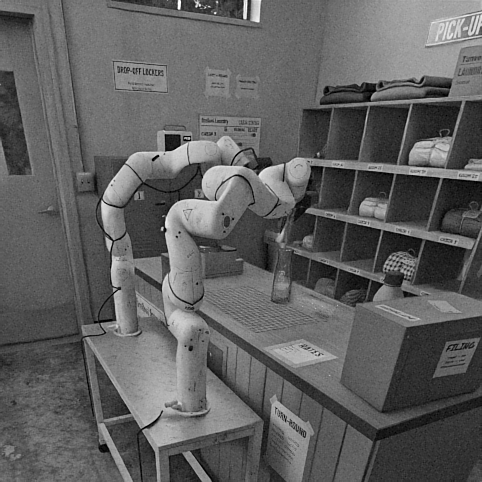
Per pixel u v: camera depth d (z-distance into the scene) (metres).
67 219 3.223
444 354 1.054
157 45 2.923
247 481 1.543
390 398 1.073
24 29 2.701
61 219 3.331
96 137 3.043
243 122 3.416
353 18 3.102
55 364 3.403
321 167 3.482
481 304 1.104
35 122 2.965
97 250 3.444
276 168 1.279
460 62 2.221
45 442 2.545
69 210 3.196
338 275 3.297
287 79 3.407
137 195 2.957
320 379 1.243
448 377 1.112
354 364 1.145
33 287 3.514
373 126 2.776
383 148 2.893
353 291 3.312
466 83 2.223
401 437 1.139
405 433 1.138
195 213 1.087
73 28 2.690
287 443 1.444
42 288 3.549
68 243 3.407
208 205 1.069
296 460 1.422
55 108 2.847
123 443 2.552
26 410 2.833
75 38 2.718
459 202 2.561
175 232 1.114
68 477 2.290
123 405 2.909
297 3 3.163
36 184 3.155
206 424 1.366
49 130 2.989
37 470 2.333
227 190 1.060
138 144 3.182
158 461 1.301
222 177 1.092
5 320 3.550
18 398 2.958
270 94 3.409
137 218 3.037
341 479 1.242
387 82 2.674
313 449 1.324
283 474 1.519
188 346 1.265
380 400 1.083
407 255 2.866
